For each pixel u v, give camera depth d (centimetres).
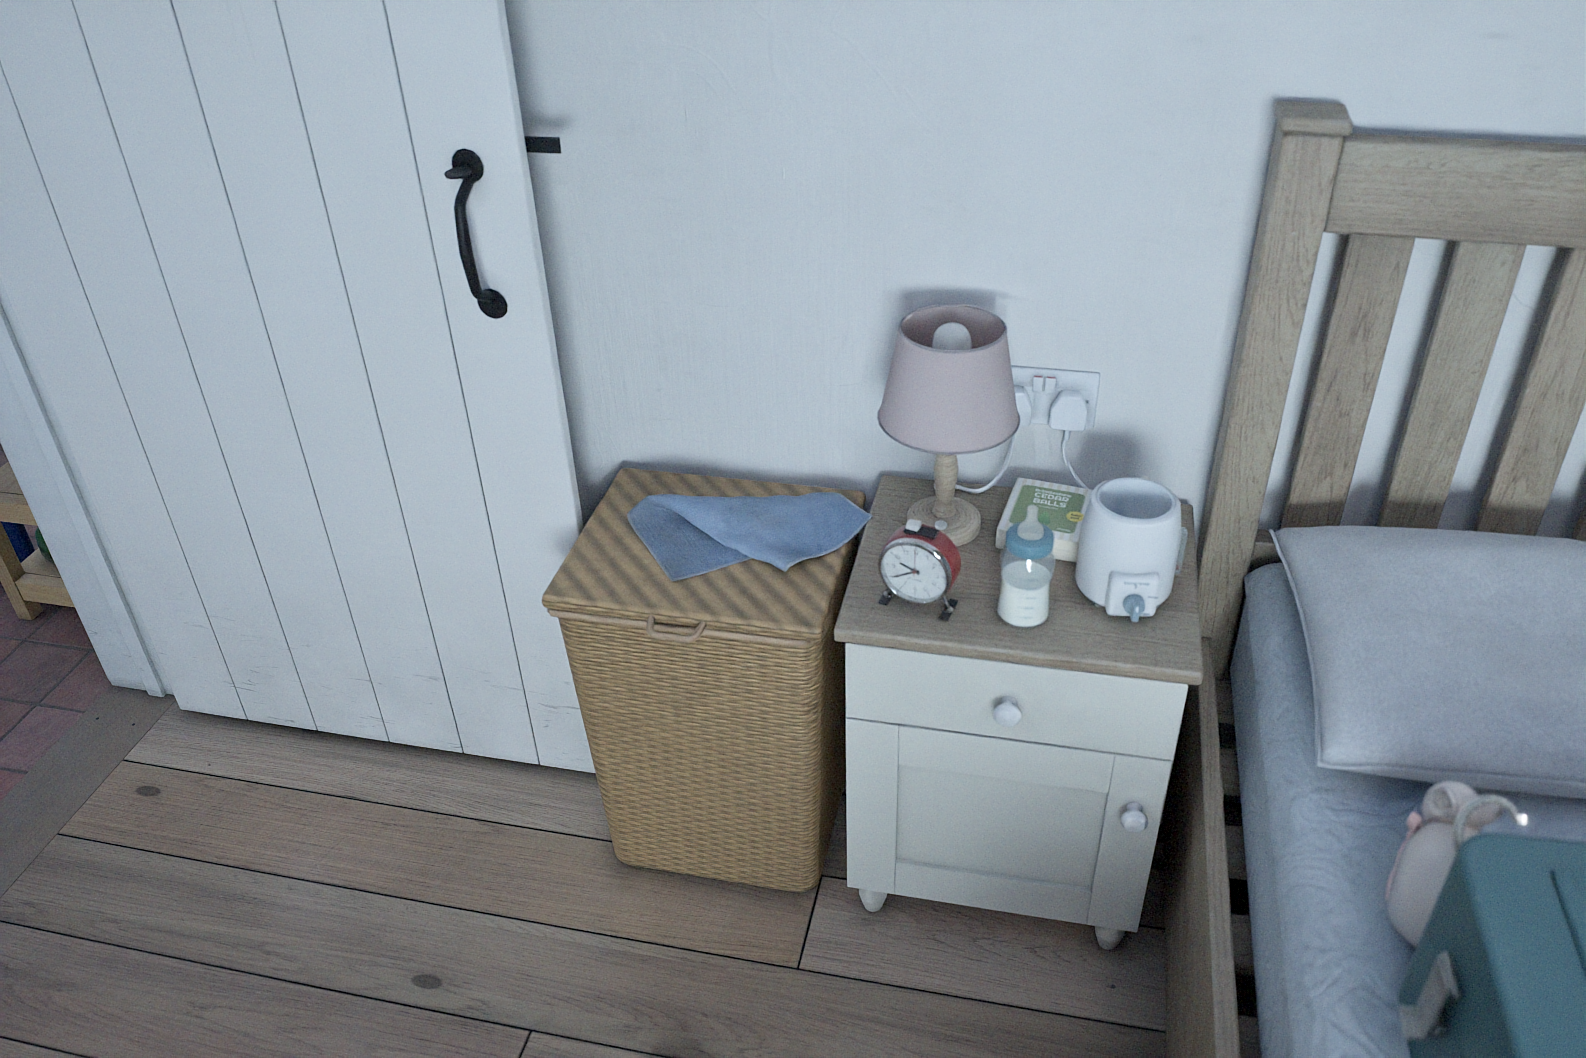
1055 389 170.2
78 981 183.4
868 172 159.6
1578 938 92.9
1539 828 128.0
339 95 151.7
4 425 203.5
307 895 195.4
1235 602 174.2
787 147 160.1
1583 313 143.6
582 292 179.0
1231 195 151.1
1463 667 131.6
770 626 159.5
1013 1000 176.6
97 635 229.4
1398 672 132.2
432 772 216.4
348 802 211.2
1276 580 163.8
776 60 154.0
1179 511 149.9
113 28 153.1
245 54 151.3
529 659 200.8
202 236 168.0
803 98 156.0
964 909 189.6
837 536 173.4
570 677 201.0
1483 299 145.3
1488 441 161.5
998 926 186.9
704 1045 172.4
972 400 151.9
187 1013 178.6
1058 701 153.4
